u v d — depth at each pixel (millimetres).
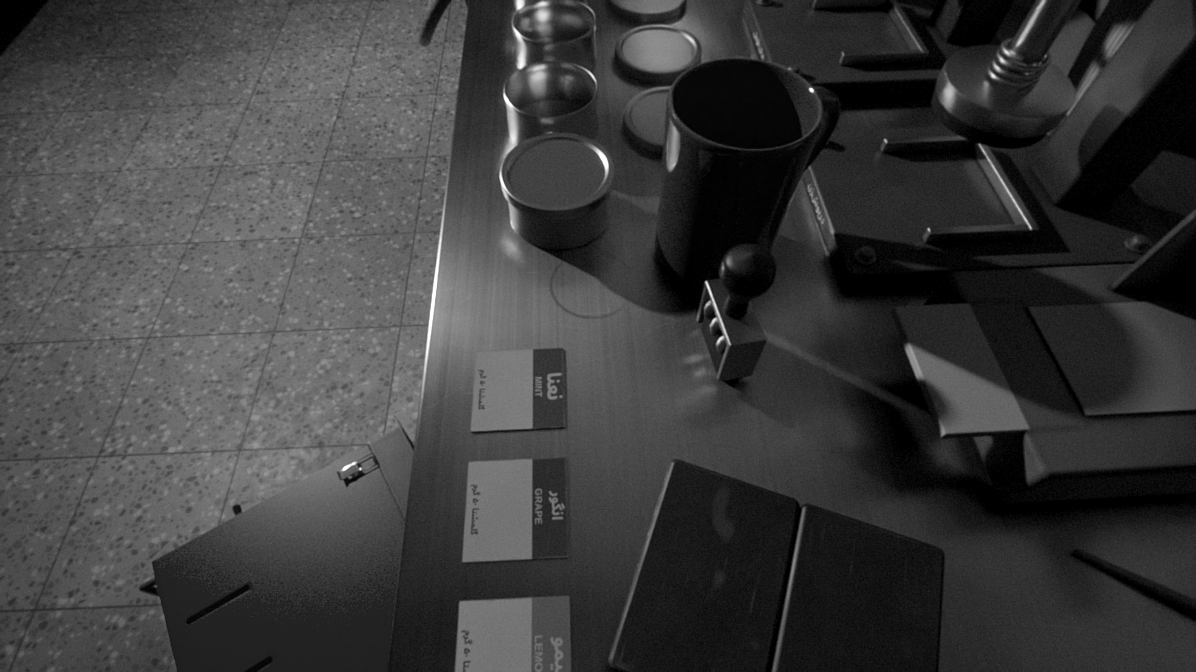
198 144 1824
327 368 1379
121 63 2072
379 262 1552
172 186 1723
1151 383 315
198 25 2197
